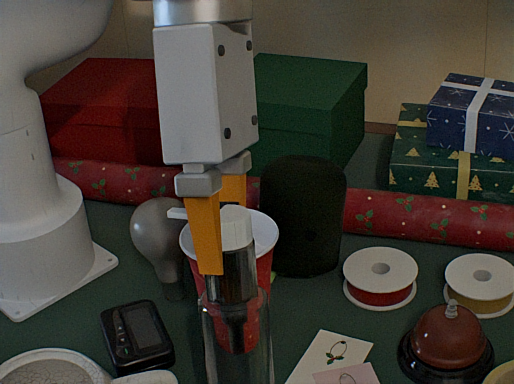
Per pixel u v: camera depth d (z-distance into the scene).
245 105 0.422
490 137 0.767
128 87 0.937
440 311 0.594
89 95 0.925
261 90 0.859
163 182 0.817
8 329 0.679
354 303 0.681
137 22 1.095
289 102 0.825
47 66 0.668
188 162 0.391
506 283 0.653
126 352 0.610
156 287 0.724
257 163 0.879
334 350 0.630
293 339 0.647
